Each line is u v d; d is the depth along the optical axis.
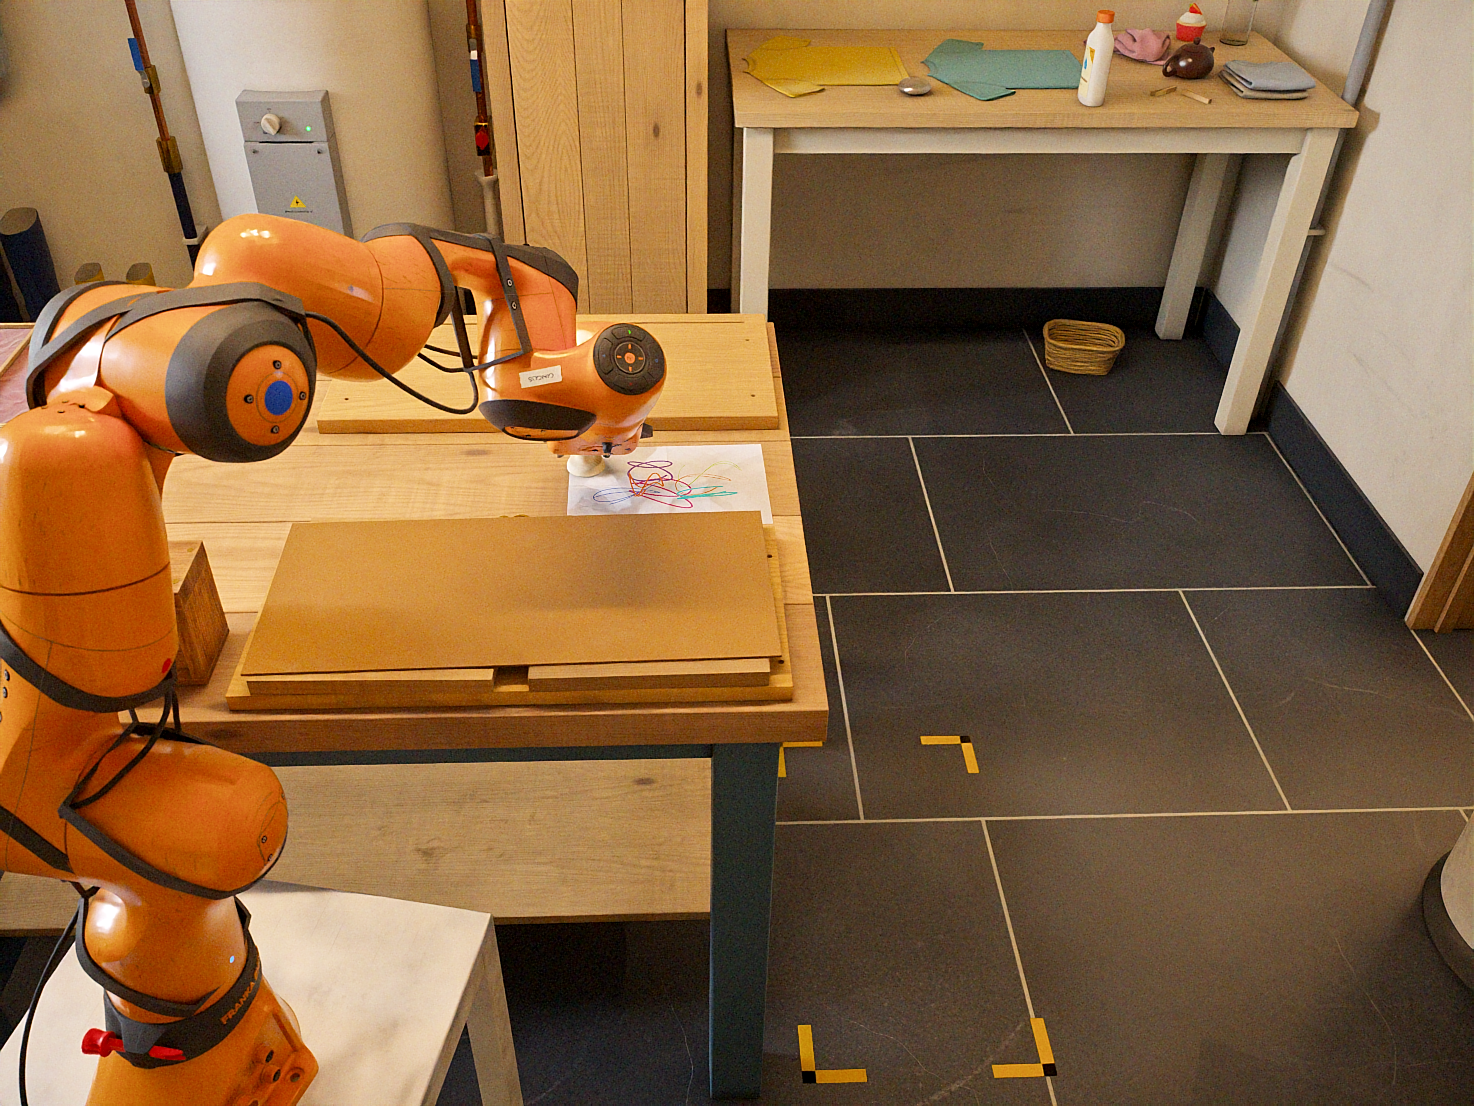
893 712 2.357
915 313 3.519
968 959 1.940
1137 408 3.229
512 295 1.170
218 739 1.222
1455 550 2.441
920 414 3.190
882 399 3.245
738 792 1.372
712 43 3.066
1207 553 2.754
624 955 1.937
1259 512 2.878
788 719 1.237
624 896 1.759
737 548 1.367
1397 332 2.601
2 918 1.715
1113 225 3.396
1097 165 3.293
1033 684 2.422
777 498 1.509
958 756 2.272
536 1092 1.761
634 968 1.919
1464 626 2.564
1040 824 2.151
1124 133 2.676
